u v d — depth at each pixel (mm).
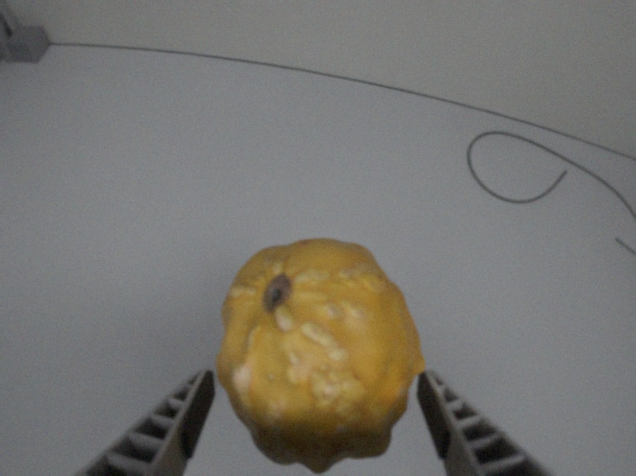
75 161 418
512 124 501
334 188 437
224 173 431
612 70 393
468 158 467
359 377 101
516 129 499
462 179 459
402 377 112
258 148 446
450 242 429
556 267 432
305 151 450
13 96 443
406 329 119
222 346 117
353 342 102
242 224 412
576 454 357
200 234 403
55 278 371
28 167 410
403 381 112
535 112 486
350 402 100
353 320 103
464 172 463
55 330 353
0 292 358
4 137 421
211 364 360
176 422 103
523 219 450
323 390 98
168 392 347
